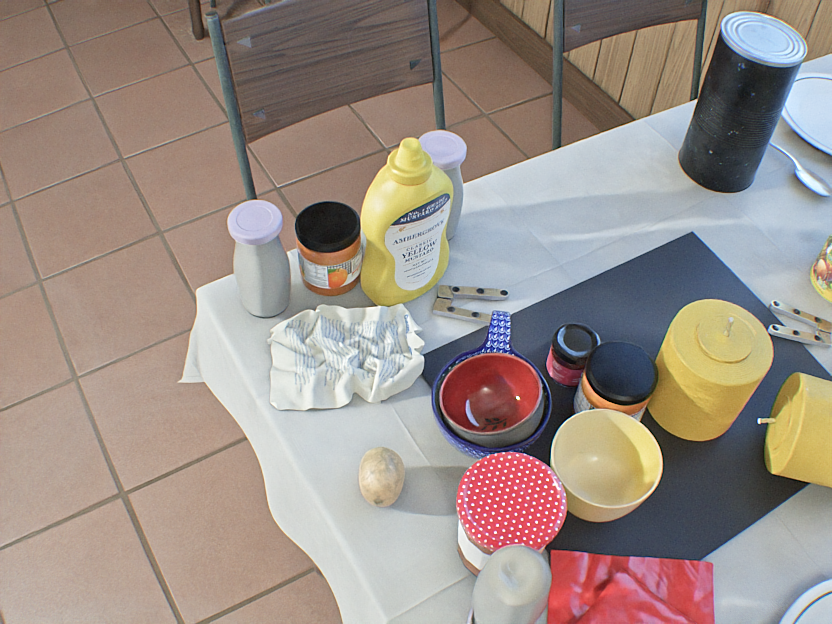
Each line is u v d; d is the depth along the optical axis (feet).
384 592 2.304
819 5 4.775
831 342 2.848
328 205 2.811
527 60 7.799
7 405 5.429
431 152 2.760
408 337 2.771
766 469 2.555
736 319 2.465
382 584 2.318
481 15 8.151
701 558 2.374
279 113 3.986
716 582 2.343
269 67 3.820
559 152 3.407
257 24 3.664
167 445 5.312
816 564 2.377
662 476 2.533
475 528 2.087
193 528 4.987
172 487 5.142
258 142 7.039
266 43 3.744
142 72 7.605
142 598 4.700
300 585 4.809
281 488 2.734
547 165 3.356
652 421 2.650
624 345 2.497
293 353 2.718
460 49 7.946
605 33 4.614
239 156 3.976
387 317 2.863
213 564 4.857
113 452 5.262
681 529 2.429
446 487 2.505
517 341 2.817
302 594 4.777
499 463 2.204
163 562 4.847
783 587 2.333
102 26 8.081
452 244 3.080
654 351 2.813
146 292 6.044
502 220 3.162
